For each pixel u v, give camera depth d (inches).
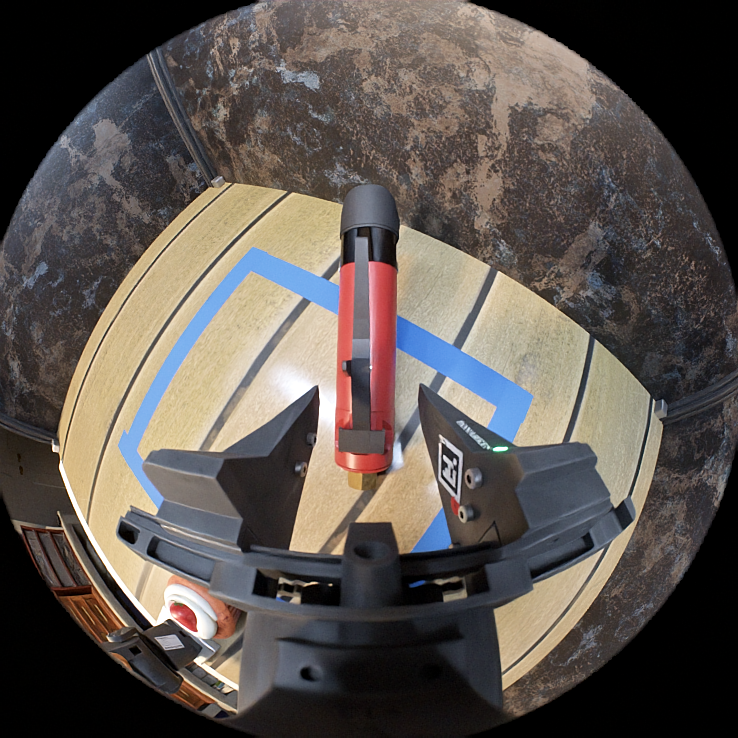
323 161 9.20
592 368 8.06
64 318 8.20
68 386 9.95
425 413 4.38
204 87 5.22
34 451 19.29
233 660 4.92
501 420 7.88
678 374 4.86
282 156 9.77
